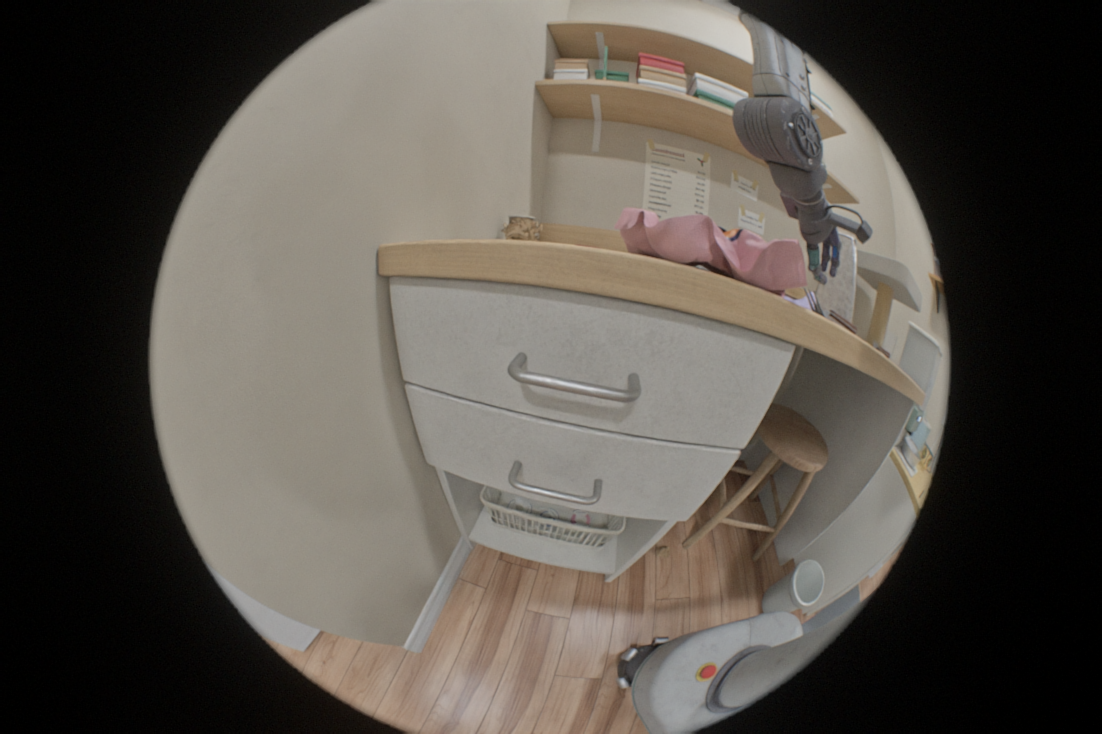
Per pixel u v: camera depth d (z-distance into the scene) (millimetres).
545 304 196
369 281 199
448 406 272
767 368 170
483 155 317
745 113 73
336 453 178
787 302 135
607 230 682
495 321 212
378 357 233
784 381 727
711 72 272
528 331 210
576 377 218
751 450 871
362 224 167
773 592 277
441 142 217
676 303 162
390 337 248
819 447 368
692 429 214
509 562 537
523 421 254
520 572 512
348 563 162
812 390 557
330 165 103
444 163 242
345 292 172
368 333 213
